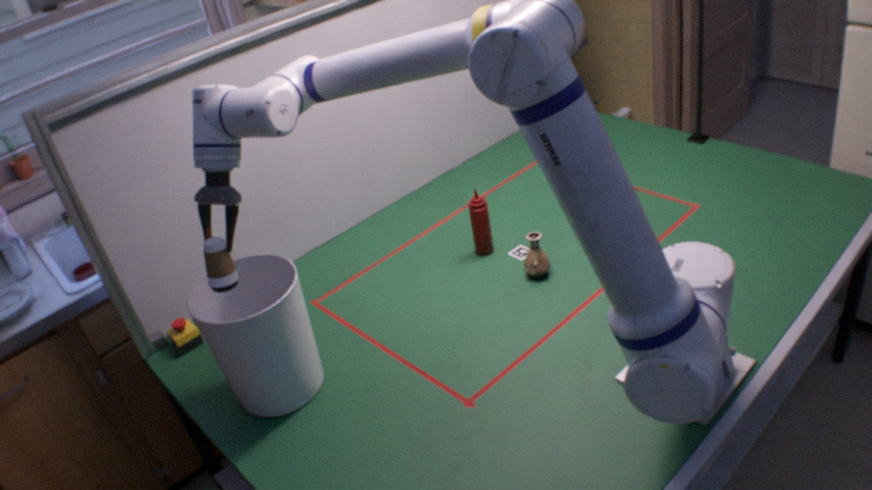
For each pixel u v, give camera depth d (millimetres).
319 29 1874
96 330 1833
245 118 1246
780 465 1973
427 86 2220
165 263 1777
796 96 4194
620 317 1103
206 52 1631
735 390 1346
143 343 1768
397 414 1462
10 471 1761
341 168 2086
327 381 1588
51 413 1805
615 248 1024
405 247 2031
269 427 1489
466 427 1398
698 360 1069
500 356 1562
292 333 1429
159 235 1740
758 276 1636
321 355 1673
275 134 1253
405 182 2289
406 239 2068
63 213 2169
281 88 1249
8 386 1696
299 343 1458
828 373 2238
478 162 2432
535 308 1687
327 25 1888
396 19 2046
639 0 3127
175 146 1695
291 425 1484
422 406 1470
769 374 1367
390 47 1198
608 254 1034
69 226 2148
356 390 1547
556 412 1389
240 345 1374
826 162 3435
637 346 1087
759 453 2028
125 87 1520
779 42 4325
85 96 1463
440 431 1400
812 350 2044
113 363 1899
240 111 1248
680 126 3502
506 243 1957
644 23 3173
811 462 1956
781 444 2037
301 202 2023
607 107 3608
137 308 1759
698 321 1077
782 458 1993
